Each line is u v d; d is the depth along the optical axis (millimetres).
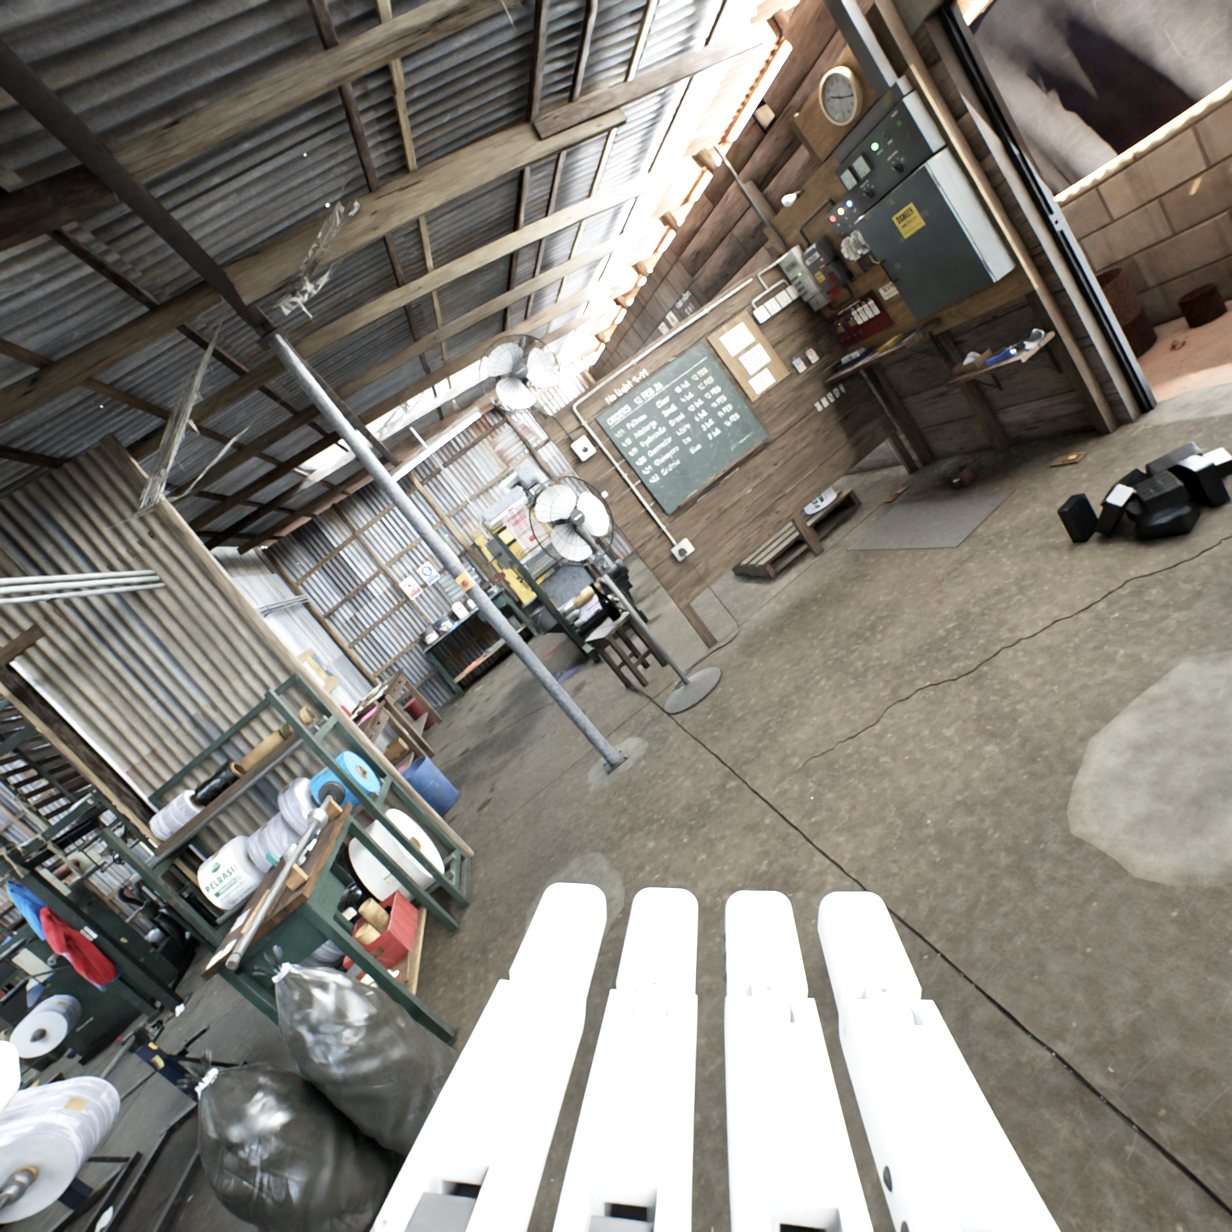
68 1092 2634
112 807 4638
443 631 8879
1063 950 1235
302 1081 1853
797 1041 90
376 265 3438
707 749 3086
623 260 5934
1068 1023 1124
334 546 8876
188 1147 2931
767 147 3581
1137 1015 1068
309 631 8242
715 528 4117
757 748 2784
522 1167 71
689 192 5027
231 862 3128
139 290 2349
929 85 2554
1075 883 1334
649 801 3012
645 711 4011
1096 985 1144
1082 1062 1063
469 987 2594
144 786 3391
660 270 5659
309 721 3237
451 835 3779
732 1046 91
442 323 4885
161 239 2246
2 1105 97
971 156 2627
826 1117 75
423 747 6832
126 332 2468
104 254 2183
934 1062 84
